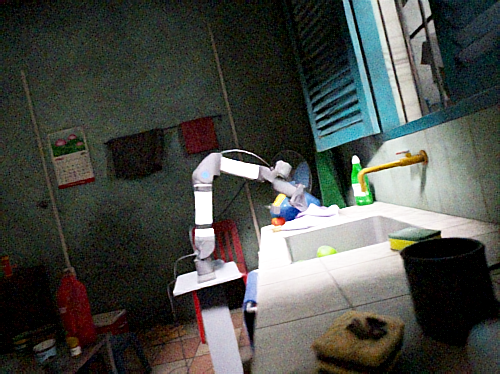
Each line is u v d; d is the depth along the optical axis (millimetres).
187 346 2323
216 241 2834
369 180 1583
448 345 345
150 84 2835
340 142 1482
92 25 2844
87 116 2854
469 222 796
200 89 2823
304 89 1672
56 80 2858
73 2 2846
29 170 2874
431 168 969
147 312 2858
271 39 2801
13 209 2882
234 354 1223
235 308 2836
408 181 1148
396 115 1263
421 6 918
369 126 1277
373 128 1260
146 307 2858
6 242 2887
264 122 2811
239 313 2710
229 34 2811
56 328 2848
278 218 1429
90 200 2862
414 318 415
